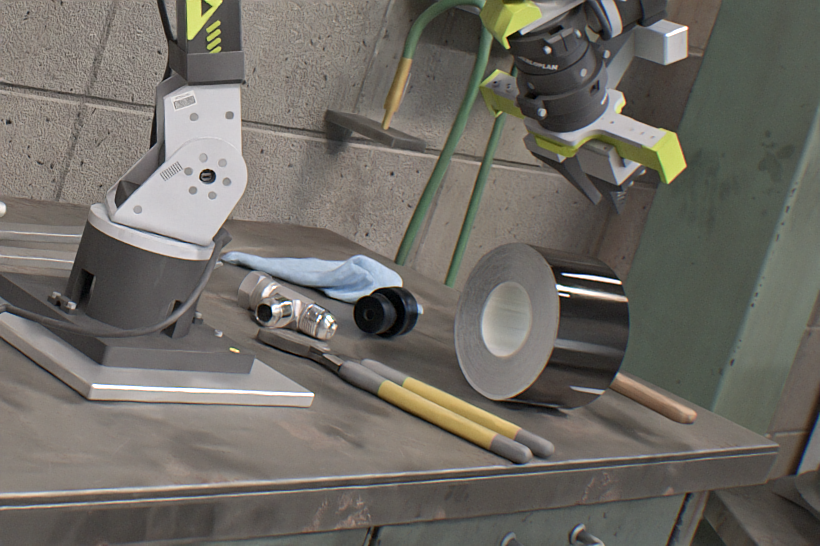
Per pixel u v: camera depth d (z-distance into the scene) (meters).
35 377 1.204
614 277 1.497
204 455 1.146
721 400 2.172
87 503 1.029
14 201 1.712
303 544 1.239
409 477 1.234
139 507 1.059
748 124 2.182
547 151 1.390
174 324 1.298
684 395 2.198
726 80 2.211
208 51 1.270
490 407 1.469
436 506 1.268
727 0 2.223
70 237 1.607
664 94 2.466
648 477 1.470
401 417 1.364
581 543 1.504
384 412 1.365
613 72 1.356
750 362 2.193
